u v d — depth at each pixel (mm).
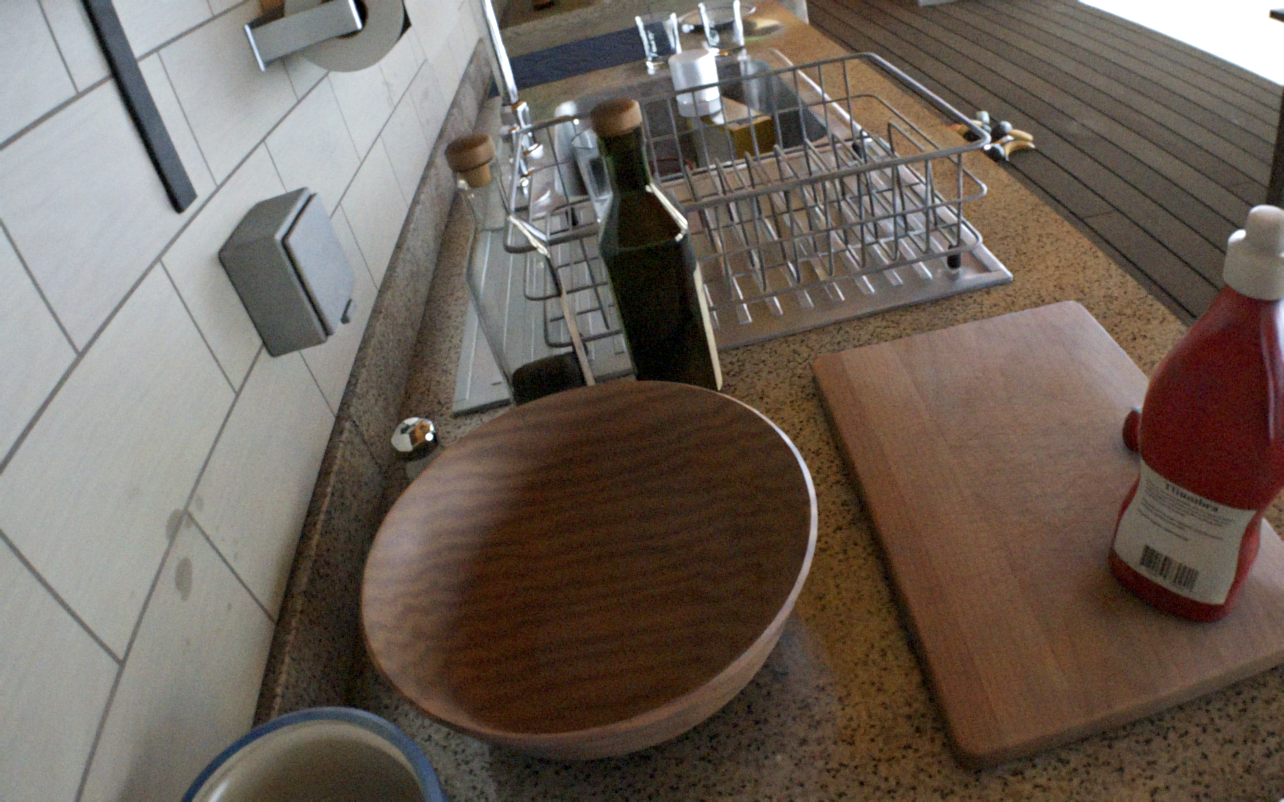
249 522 435
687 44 1564
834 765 384
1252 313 280
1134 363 576
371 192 795
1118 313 628
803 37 1458
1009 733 355
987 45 4091
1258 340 282
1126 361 548
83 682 266
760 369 662
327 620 475
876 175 909
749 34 1541
